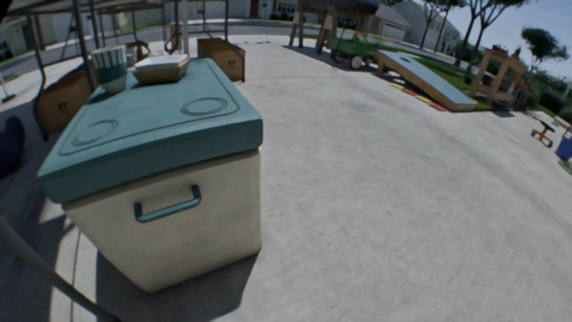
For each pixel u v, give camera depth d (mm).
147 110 296
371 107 1568
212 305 428
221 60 1438
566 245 817
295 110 1284
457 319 504
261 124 338
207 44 1853
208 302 431
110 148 211
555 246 796
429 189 924
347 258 602
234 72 1559
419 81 2179
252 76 1730
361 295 526
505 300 560
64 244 384
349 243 642
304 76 1939
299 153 942
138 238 304
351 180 867
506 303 552
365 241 658
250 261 536
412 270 606
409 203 828
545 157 1838
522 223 877
